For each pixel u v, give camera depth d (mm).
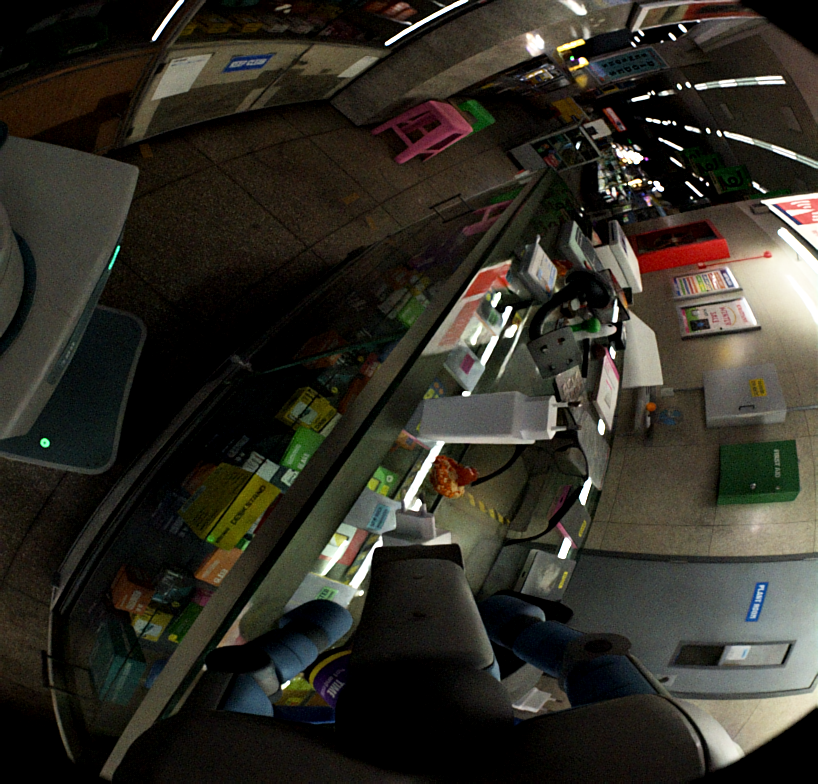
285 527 196
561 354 353
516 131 3790
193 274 1021
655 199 6917
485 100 3407
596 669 56
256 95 956
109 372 639
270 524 207
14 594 419
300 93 1156
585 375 516
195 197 1018
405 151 1734
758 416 1391
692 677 635
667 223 3623
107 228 203
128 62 330
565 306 500
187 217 1002
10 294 131
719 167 6389
